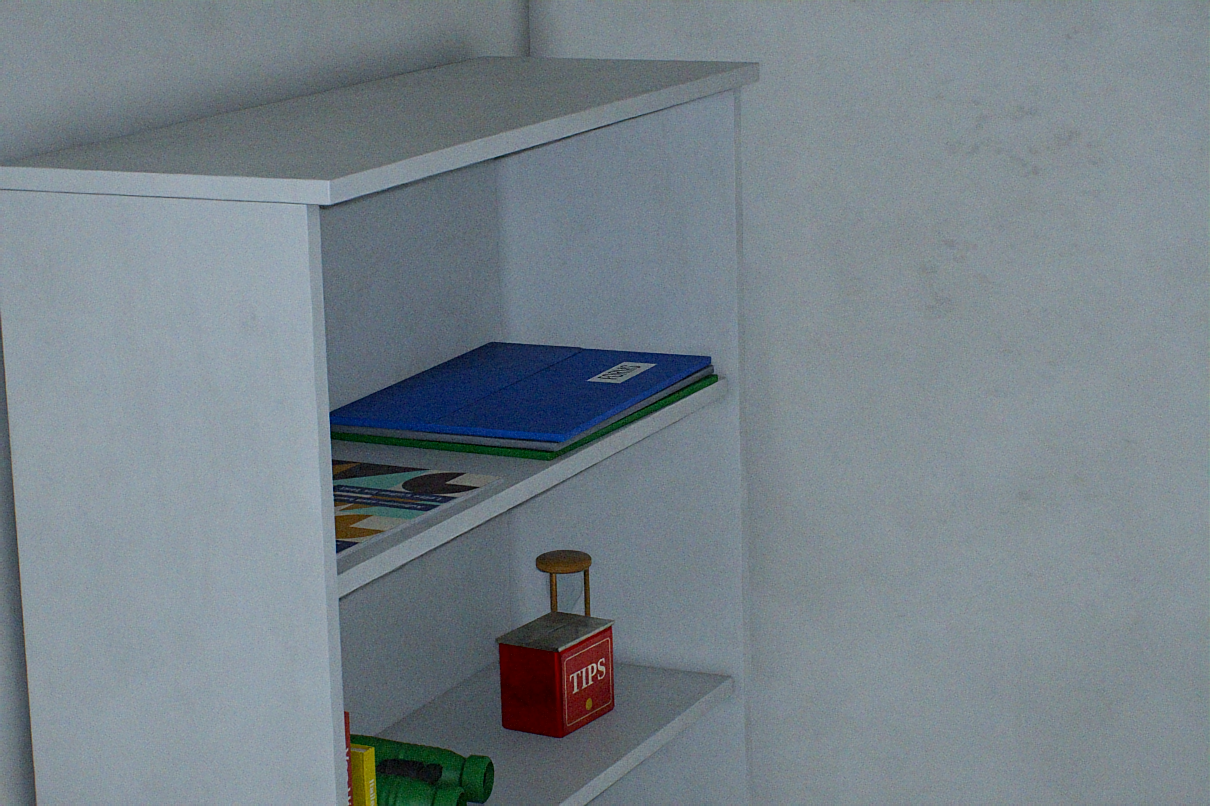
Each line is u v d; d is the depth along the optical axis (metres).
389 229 2.718
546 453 2.518
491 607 2.961
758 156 2.936
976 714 2.959
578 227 2.874
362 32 2.711
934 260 2.877
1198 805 2.875
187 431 2.169
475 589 2.926
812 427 2.972
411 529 2.307
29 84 2.258
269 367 2.125
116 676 2.246
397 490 2.415
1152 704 2.874
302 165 2.150
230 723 2.208
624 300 2.869
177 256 2.140
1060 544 2.881
